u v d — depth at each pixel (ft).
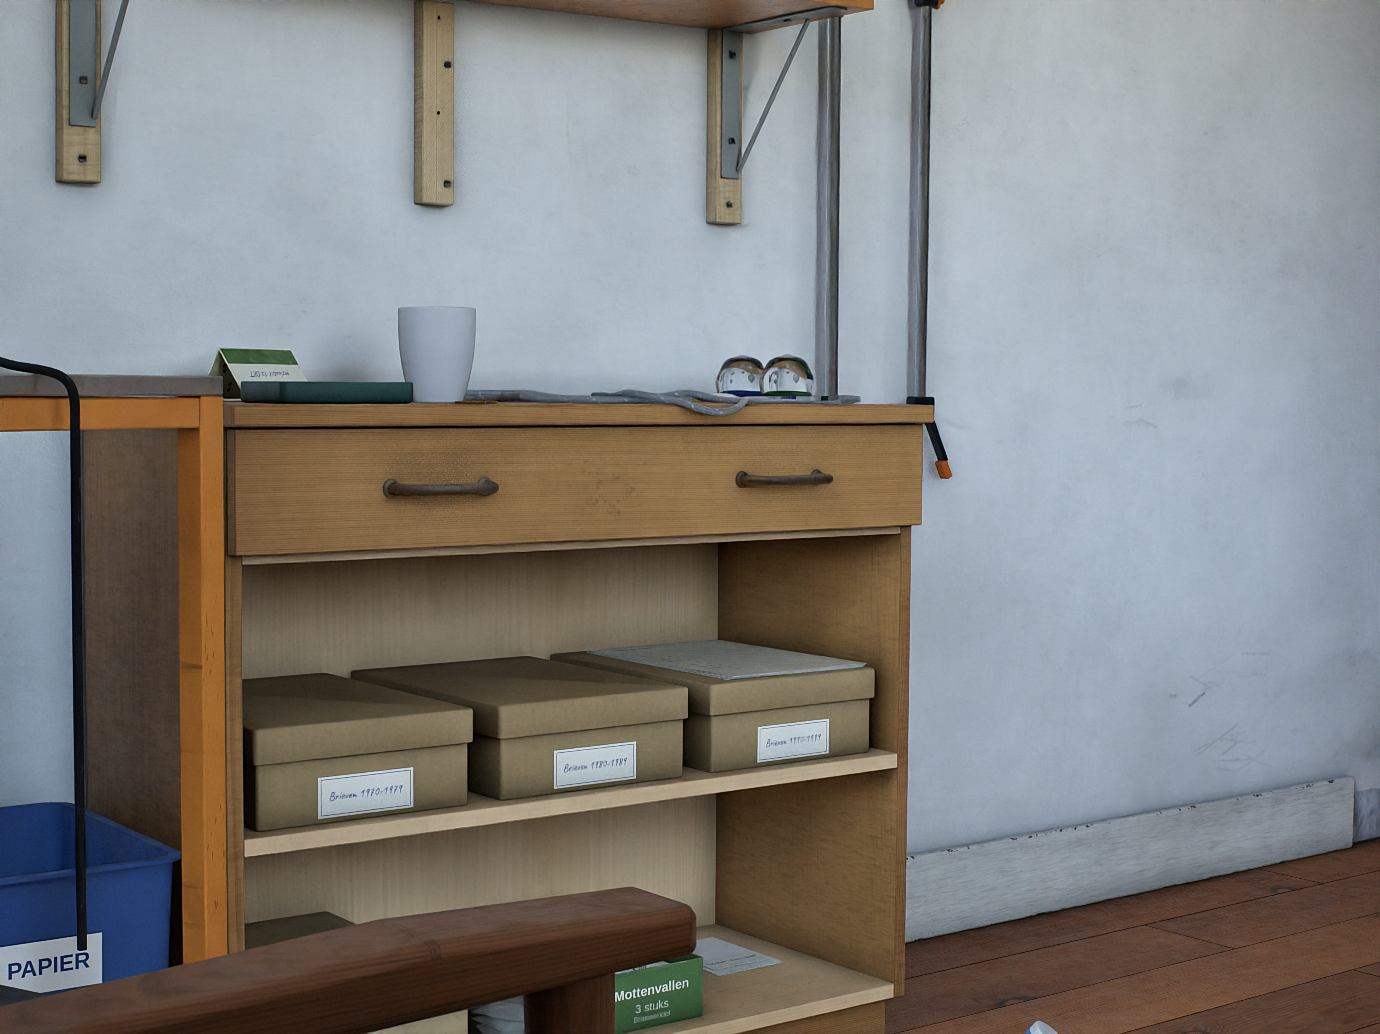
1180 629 11.389
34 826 7.455
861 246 9.857
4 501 7.464
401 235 8.381
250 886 8.023
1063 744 10.871
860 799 8.606
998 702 10.564
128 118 7.669
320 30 8.119
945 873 10.318
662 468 7.559
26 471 7.507
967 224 10.266
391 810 7.117
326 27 8.133
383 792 7.094
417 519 6.961
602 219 8.963
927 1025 8.871
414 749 7.160
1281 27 11.665
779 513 7.899
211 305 7.906
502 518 7.161
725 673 8.135
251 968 2.791
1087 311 10.815
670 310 9.205
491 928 2.966
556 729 7.491
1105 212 10.861
